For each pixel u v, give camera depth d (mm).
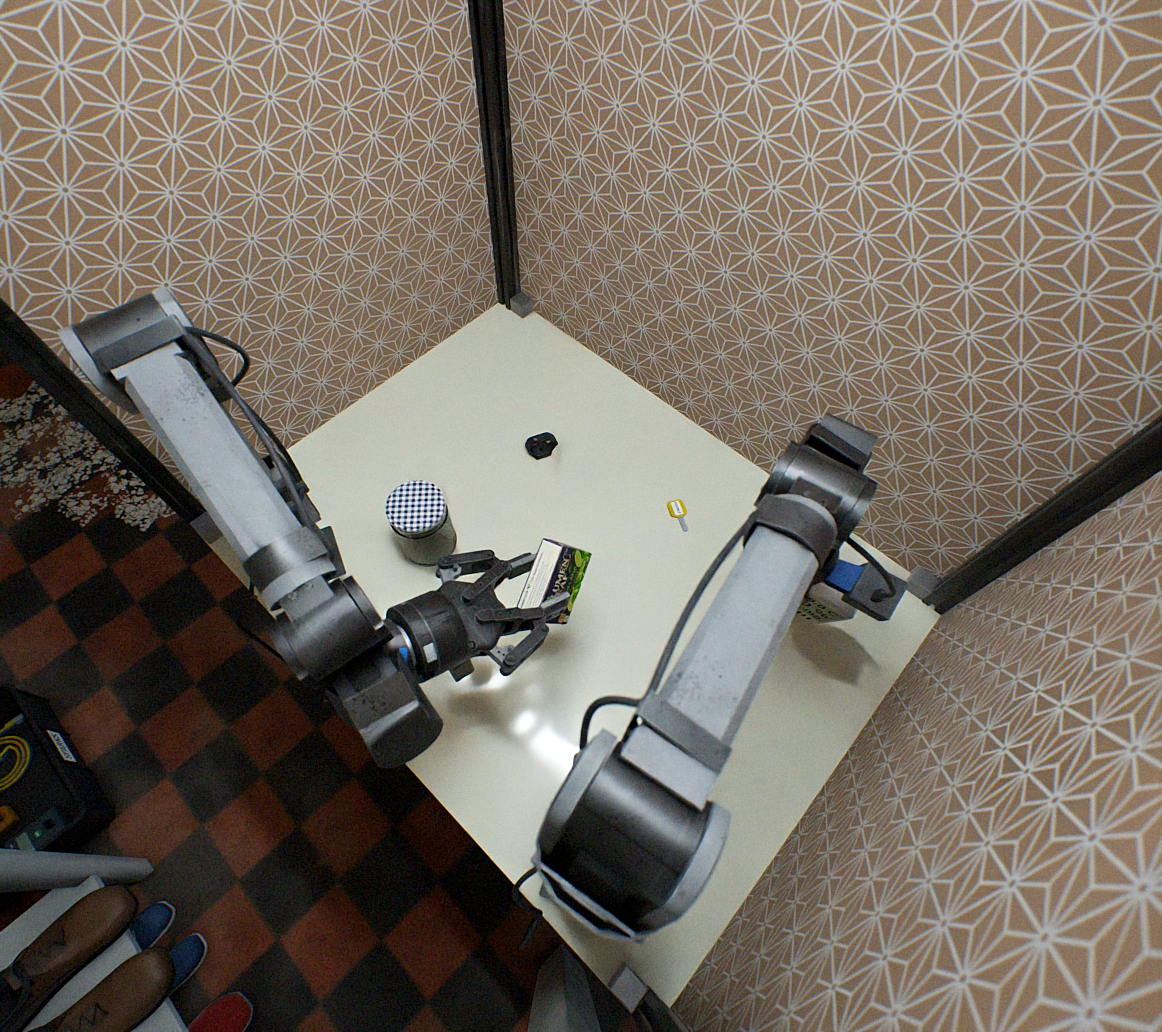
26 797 1432
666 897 315
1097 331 525
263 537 465
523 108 807
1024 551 681
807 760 748
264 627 1641
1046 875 294
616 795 321
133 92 547
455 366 1033
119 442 715
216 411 478
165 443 466
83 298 618
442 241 920
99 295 627
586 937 659
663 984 641
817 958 433
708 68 608
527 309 1079
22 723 1509
